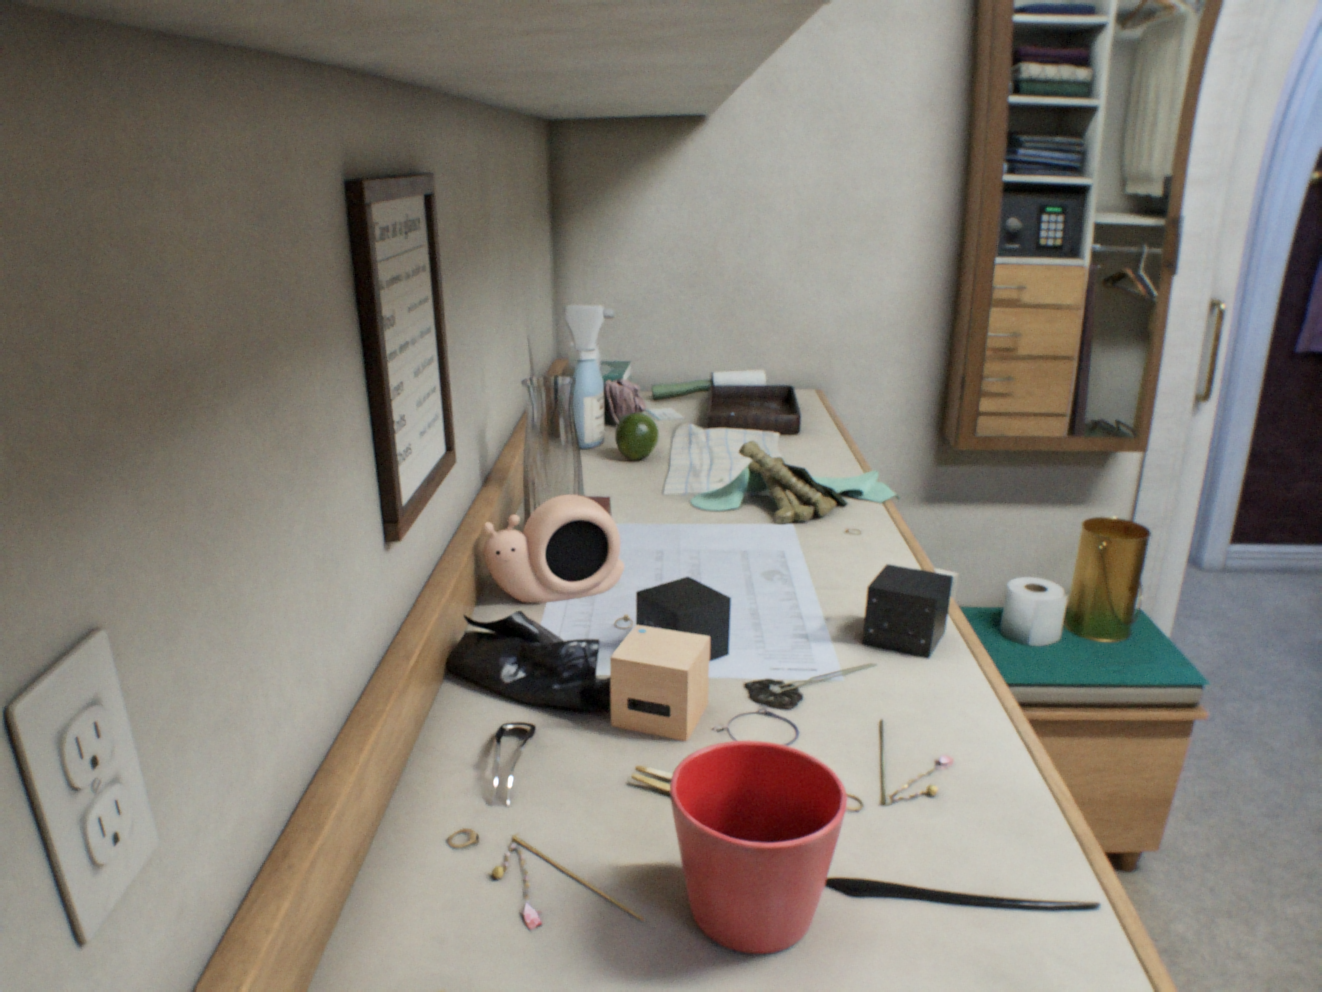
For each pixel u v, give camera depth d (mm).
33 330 365
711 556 1194
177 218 475
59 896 385
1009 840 690
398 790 770
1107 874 649
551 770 788
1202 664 2712
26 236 357
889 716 847
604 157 1887
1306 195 2820
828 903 640
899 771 772
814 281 1939
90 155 396
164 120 456
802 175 1864
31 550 369
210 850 521
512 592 1073
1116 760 1814
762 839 658
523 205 1592
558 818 730
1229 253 1863
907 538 1229
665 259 1951
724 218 1910
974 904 630
